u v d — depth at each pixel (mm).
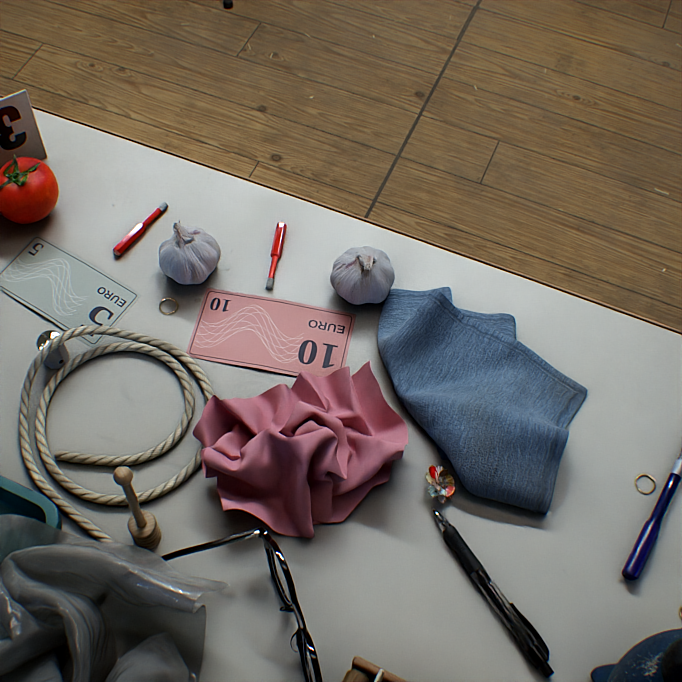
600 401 743
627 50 2312
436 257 815
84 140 881
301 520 662
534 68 2267
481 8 2383
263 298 787
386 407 712
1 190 788
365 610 653
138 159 869
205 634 642
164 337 768
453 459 691
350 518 689
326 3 2382
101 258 809
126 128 2141
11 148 838
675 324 1882
